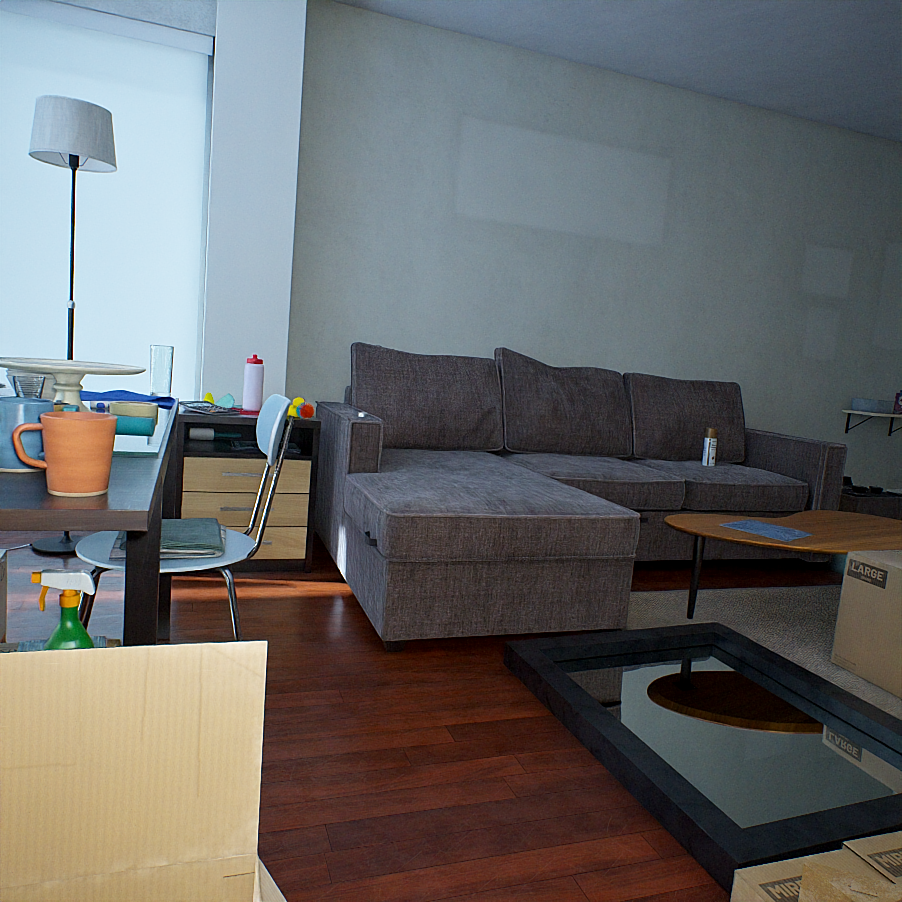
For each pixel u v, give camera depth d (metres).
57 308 3.549
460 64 3.711
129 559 1.162
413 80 3.645
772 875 1.275
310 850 1.398
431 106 3.693
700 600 3.140
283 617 2.568
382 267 3.728
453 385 3.631
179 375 3.777
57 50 3.404
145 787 0.741
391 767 1.700
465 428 3.595
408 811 1.542
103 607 2.519
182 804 0.754
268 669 2.152
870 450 5.035
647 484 3.434
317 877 1.329
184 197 3.668
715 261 4.393
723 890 1.387
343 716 1.915
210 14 3.525
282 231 3.303
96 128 2.881
